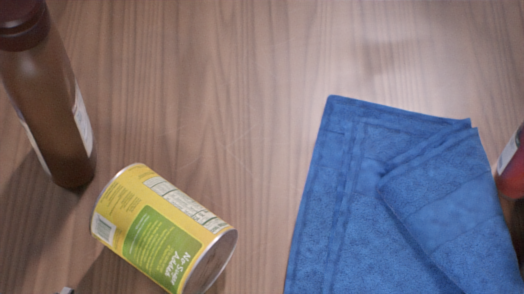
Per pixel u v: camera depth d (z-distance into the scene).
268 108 0.702
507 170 0.640
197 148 0.686
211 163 0.680
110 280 0.638
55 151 0.608
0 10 0.493
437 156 0.648
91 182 0.673
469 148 0.647
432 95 0.707
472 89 0.710
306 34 0.734
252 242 0.651
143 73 0.716
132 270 0.641
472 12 0.744
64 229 0.656
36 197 0.667
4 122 0.696
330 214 0.653
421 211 0.627
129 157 0.682
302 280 0.630
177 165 0.679
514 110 0.701
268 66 0.720
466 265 0.603
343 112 0.692
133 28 0.736
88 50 0.726
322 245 0.642
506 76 0.715
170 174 0.676
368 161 0.665
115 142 0.688
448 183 0.639
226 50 0.726
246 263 0.644
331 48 0.727
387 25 0.738
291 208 0.663
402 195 0.633
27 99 0.540
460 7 0.746
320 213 0.654
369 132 0.676
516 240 0.652
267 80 0.714
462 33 0.734
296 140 0.689
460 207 0.630
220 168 0.678
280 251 0.648
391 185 0.638
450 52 0.726
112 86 0.711
